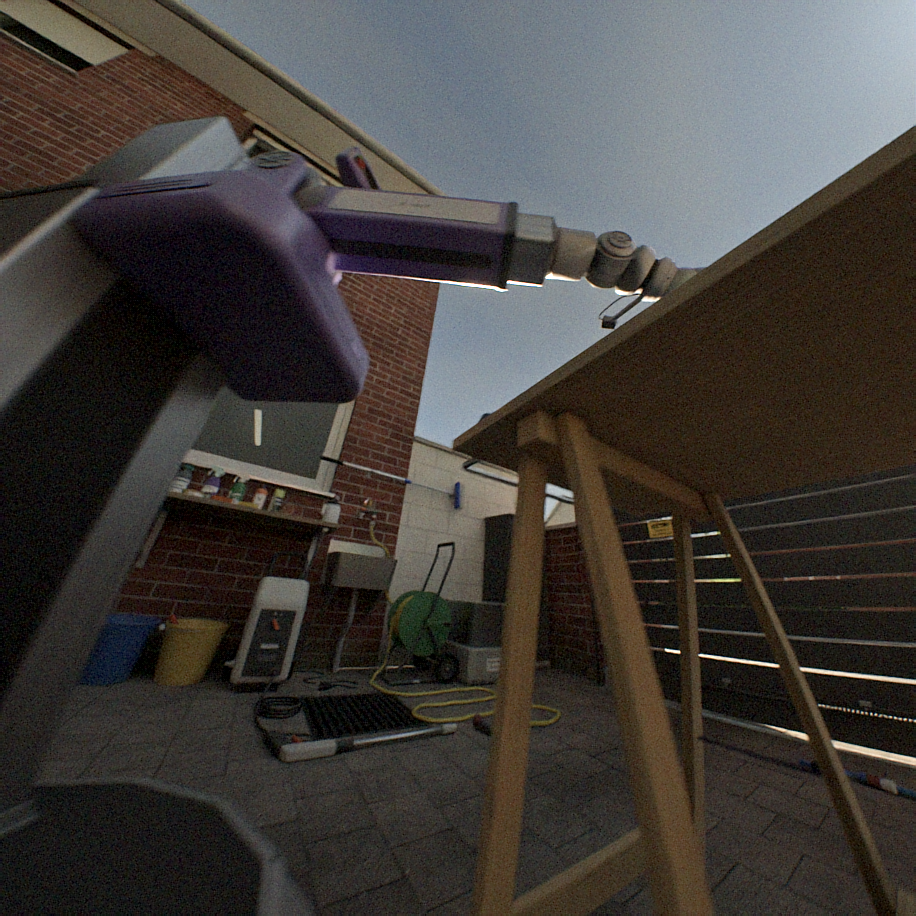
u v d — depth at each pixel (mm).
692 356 289
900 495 1132
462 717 1253
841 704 1067
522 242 429
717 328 257
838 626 1171
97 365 326
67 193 303
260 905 225
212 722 1003
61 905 196
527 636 357
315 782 761
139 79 2441
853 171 163
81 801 297
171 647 1303
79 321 306
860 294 214
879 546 1142
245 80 2823
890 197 159
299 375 497
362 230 435
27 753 265
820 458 450
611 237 434
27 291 264
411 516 2515
